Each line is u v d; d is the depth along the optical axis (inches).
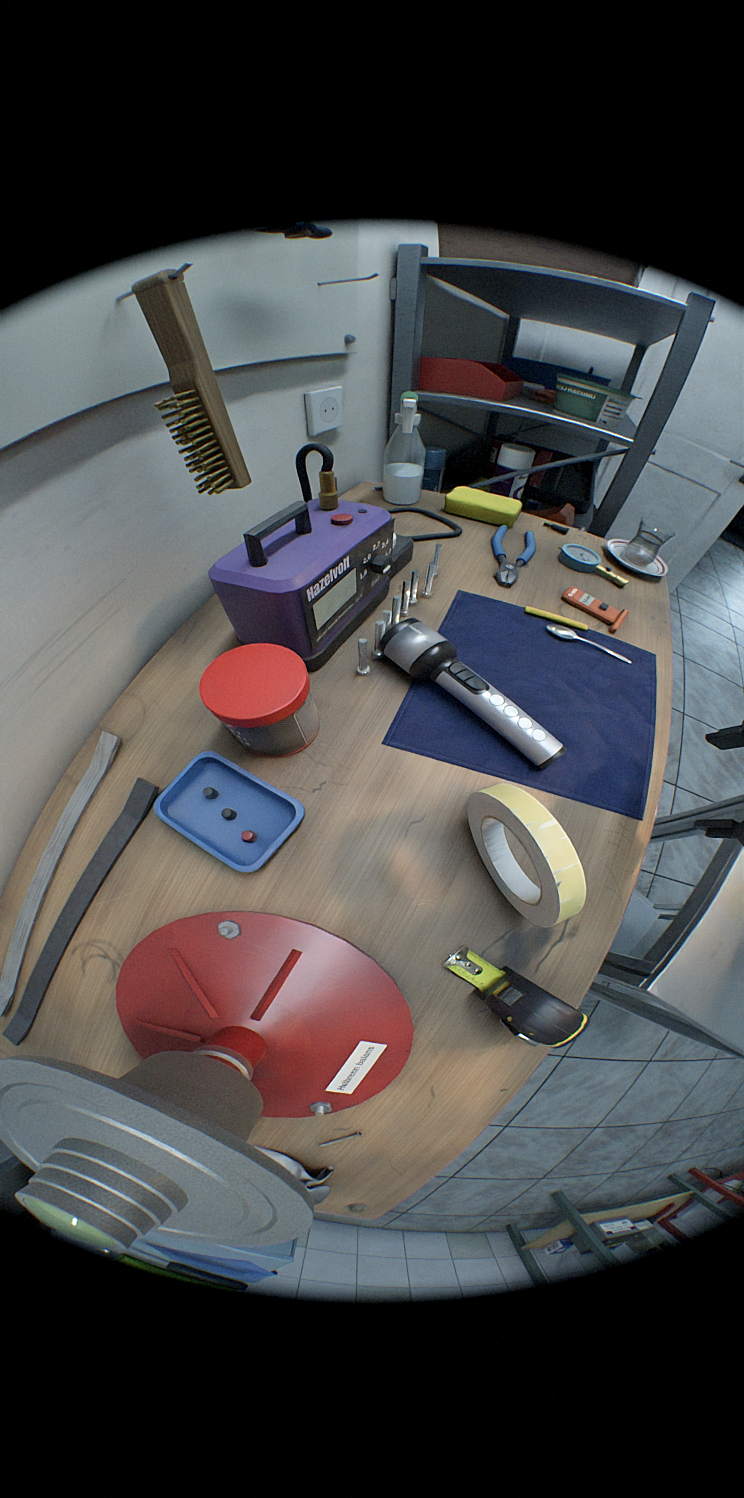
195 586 15.60
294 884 11.93
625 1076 31.03
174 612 15.39
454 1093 8.85
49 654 10.41
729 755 50.15
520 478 21.81
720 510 36.75
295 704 10.47
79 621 10.91
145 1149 2.00
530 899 9.89
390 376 14.30
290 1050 8.50
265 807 12.77
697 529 43.18
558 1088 31.31
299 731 12.17
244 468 9.38
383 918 11.55
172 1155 2.01
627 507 46.70
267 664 10.65
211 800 12.82
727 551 78.55
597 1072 31.93
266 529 9.22
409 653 13.29
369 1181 6.59
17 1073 2.25
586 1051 33.66
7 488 5.11
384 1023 9.63
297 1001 9.50
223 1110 3.94
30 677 10.08
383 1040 9.36
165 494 10.43
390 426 18.82
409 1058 9.54
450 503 18.91
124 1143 1.99
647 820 12.78
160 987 9.59
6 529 6.10
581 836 12.58
